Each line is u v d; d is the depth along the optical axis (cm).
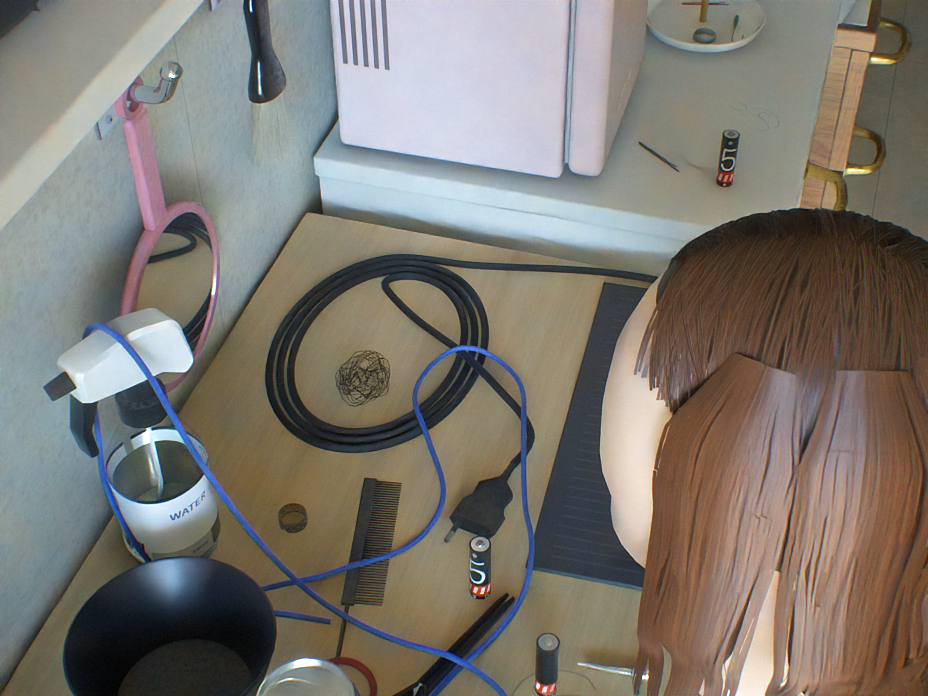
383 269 116.1
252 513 97.8
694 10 138.5
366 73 116.2
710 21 137.0
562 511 97.2
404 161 121.4
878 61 159.0
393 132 119.5
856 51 146.6
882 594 60.0
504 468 100.7
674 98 128.1
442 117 117.0
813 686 63.3
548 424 103.8
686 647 64.5
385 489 99.1
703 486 58.8
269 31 101.3
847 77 148.8
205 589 87.9
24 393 85.7
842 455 55.5
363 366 108.5
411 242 119.6
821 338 55.8
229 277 112.6
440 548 95.4
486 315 112.0
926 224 243.1
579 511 97.1
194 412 105.1
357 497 98.8
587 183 118.8
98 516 98.5
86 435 83.4
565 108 113.9
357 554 94.7
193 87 99.8
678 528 61.1
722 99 127.9
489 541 89.5
